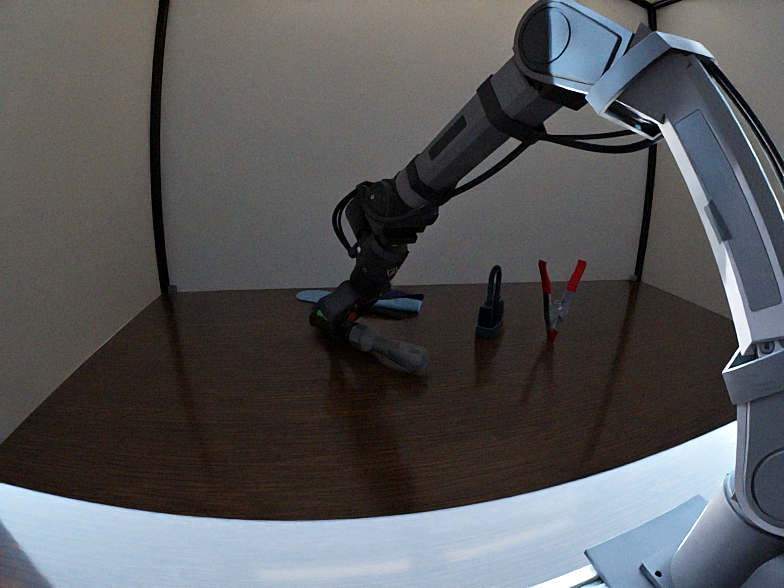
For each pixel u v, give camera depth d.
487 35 0.799
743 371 0.121
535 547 0.243
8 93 0.264
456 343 0.628
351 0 0.716
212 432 0.368
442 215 0.918
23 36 0.261
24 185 0.324
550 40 0.189
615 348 0.605
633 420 0.398
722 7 0.598
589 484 0.305
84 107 0.434
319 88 0.771
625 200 1.016
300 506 0.285
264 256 0.860
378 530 0.266
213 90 0.720
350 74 0.774
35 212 0.352
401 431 0.399
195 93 0.712
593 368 0.537
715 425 0.362
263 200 0.822
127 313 0.634
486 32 0.796
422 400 0.461
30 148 0.325
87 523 0.213
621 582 0.169
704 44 0.695
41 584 0.146
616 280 1.087
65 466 0.265
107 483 0.262
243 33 0.692
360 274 0.511
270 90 0.749
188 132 0.736
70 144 0.415
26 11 0.251
